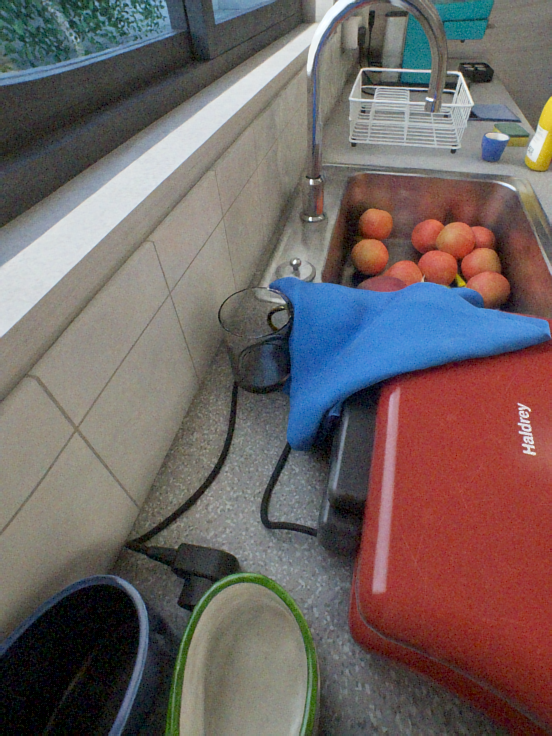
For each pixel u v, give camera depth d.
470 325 0.370
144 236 0.340
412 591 0.226
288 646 0.295
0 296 0.240
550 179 0.895
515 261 0.791
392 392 0.331
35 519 0.246
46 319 0.245
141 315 0.335
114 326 0.300
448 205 0.941
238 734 0.272
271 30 0.873
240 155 0.517
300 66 0.814
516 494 0.266
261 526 0.364
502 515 0.256
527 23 1.770
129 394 0.332
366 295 0.494
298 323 0.423
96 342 0.282
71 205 0.326
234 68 0.698
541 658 0.212
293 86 0.743
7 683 0.247
